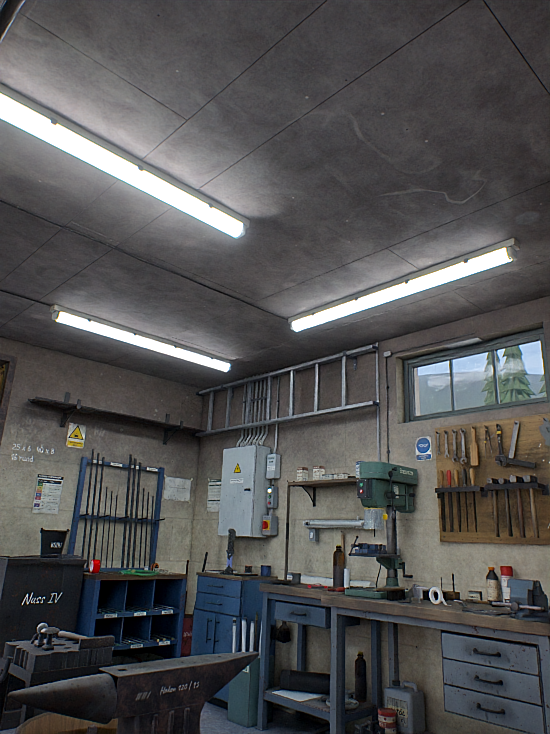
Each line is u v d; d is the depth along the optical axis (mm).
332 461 4222
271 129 2069
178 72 1832
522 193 2380
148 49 1750
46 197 2544
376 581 3481
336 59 1759
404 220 2611
